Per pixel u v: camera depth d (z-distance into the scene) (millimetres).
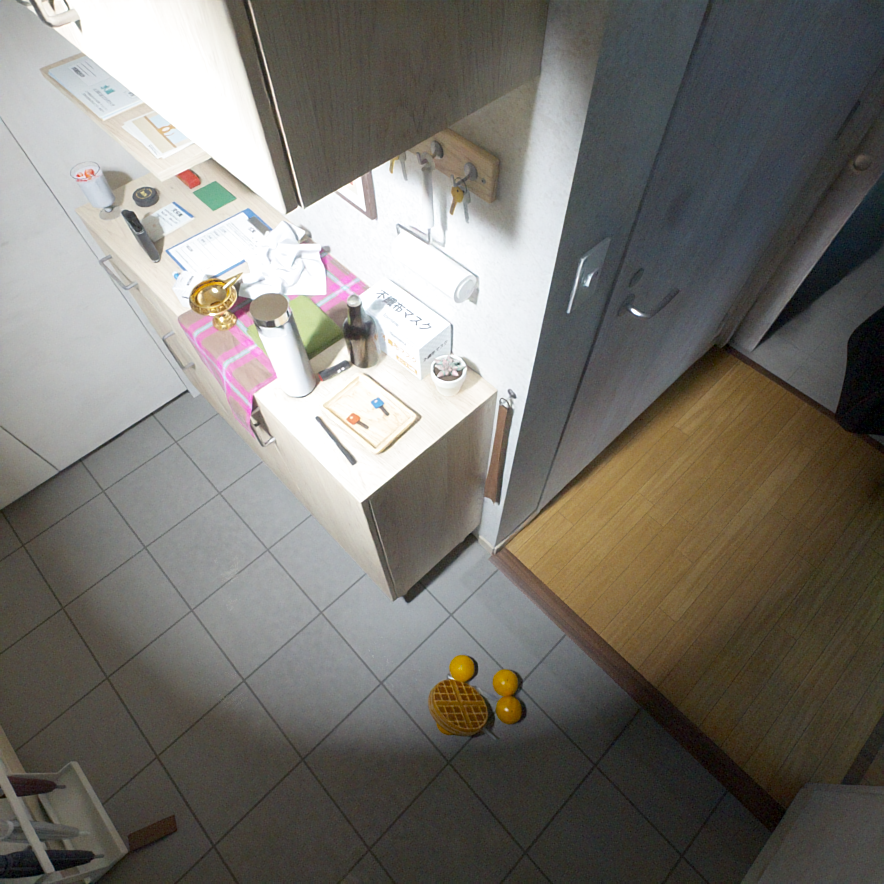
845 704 1722
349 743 1670
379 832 1564
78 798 1596
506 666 1775
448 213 939
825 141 1487
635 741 1673
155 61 524
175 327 1445
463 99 590
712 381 2310
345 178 547
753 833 1563
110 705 1719
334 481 1125
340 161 530
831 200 1799
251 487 2075
